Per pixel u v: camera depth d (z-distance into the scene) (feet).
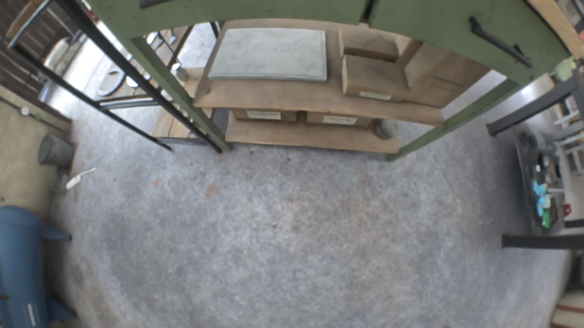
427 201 2.789
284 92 1.664
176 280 2.411
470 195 2.801
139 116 3.234
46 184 2.522
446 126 1.603
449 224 2.663
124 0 0.502
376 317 2.268
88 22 0.532
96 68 3.795
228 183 2.871
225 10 0.674
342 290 2.422
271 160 2.980
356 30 1.686
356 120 2.496
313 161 2.979
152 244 2.558
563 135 2.077
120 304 2.170
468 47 0.647
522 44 0.449
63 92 3.643
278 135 2.640
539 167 2.255
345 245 2.618
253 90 1.671
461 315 2.124
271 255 2.577
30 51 2.415
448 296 2.280
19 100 1.496
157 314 2.200
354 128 2.681
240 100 1.640
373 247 2.601
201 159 2.978
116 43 4.084
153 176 2.886
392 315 2.262
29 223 1.421
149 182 2.854
